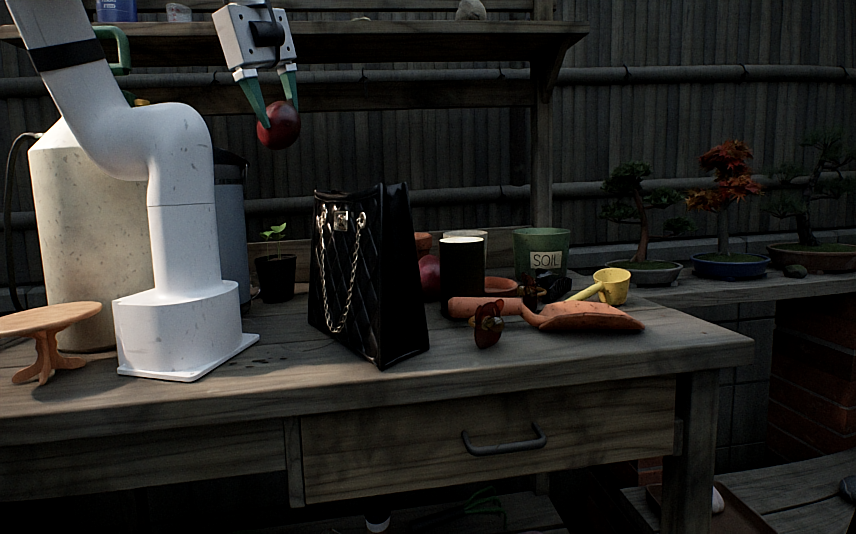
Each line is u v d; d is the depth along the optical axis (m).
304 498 0.449
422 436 0.451
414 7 0.864
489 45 0.814
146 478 0.424
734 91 1.212
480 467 0.463
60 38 0.412
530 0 0.892
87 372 0.460
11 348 0.557
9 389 0.424
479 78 1.098
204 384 0.413
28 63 0.981
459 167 1.136
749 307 1.266
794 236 1.247
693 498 0.497
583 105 1.159
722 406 1.293
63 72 0.419
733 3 1.180
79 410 0.376
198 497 1.120
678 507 0.512
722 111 1.214
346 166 1.099
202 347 0.443
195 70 1.027
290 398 0.399
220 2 0.818
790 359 1.033
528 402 0.462
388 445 0.447
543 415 0.466
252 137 1.062
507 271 0.908
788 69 1.205
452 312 0.535
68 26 0.417
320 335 0.547
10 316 0.449
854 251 0.884
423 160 1.128
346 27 0.718
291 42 0.652
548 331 0.515
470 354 0.456
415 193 1.115
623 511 0.902
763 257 0.916
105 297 0.522
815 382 0.972
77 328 0.515
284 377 0.421
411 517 0.957
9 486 0.408
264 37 0.579
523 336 0.503
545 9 0.875
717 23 1.186
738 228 1.269
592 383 0.469
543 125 0.903
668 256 1.196
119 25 0.675
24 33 0.392
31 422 0.372
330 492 0.445
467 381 0.419
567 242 0.758
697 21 1.174
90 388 0.418
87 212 0.506
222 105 0.832
